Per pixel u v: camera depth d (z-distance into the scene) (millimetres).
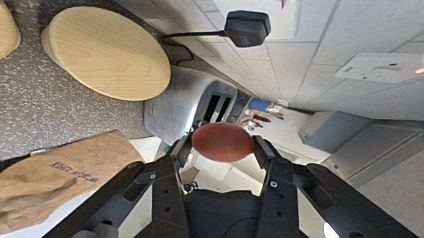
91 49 101
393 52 129
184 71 211
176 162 84
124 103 271
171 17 183
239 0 109
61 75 181
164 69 158
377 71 155
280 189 50
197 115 218
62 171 255
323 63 193
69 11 84
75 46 94
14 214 222
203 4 137
